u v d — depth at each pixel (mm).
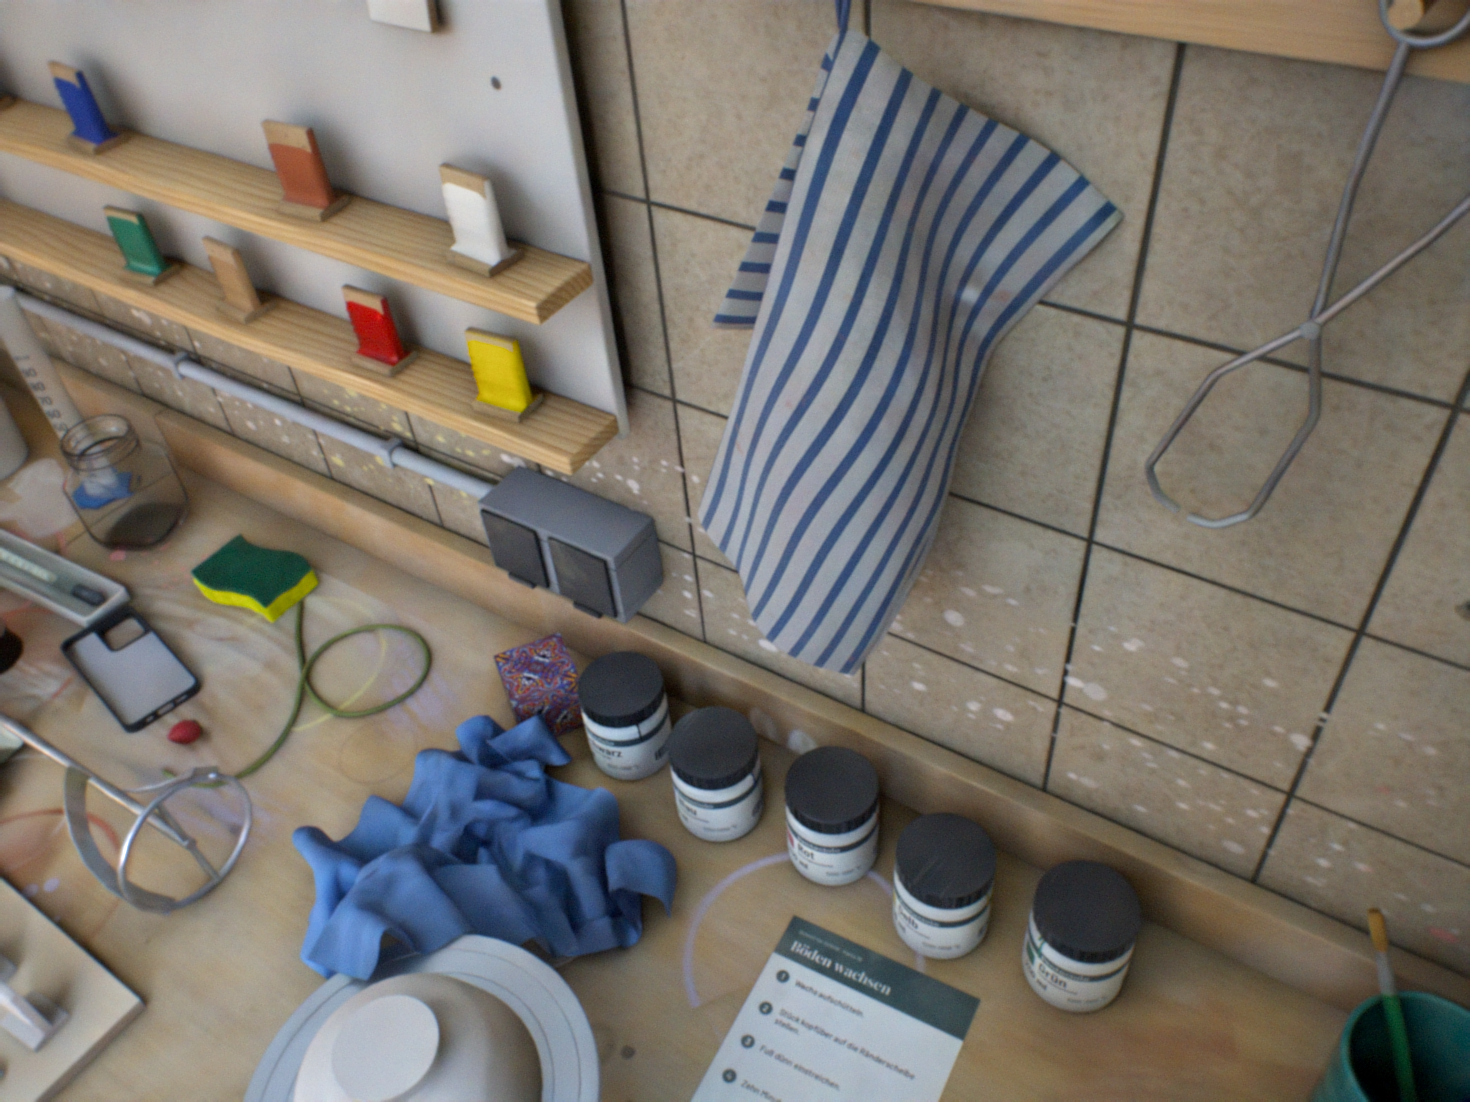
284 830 1003
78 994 897
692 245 749
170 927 945
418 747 1055
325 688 1113
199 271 1029
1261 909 815
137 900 905
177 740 1056
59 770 1066
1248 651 707
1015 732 874
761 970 884
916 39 583
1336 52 467
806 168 567
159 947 933
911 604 848
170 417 1319
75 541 1289
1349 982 808
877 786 887
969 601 813
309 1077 688
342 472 1206
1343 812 745
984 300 640
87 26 902
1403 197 507
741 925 911
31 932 937
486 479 1061
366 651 1143
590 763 1030
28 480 1371
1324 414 587
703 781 907
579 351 821
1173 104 537
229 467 1295
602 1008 872
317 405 1147
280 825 1007
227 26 811
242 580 1186
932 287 611
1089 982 809
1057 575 753
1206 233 563
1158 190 565
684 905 926
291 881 967
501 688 1097
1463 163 487
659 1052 846
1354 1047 765
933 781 931
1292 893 818
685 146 703
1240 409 611
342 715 1083
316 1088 680
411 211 824
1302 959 820
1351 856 765
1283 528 641
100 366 1374
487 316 853
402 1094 658
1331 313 520
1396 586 625
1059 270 614
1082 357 643
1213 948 867
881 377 618
